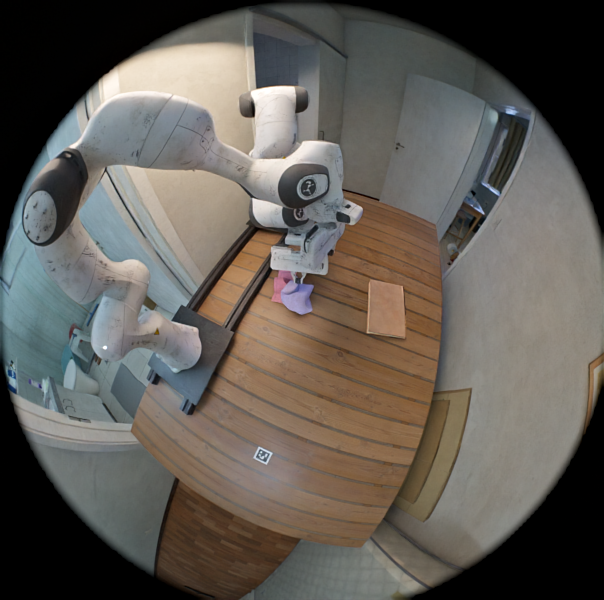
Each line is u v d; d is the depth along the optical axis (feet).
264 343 2.196
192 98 0.942
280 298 2.448
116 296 0.888
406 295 2.507
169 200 1.642
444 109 2.410
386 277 2.648
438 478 1.736
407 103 3.211
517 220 1.651
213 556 1.491
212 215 2.475
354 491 1.375
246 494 1.347
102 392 3.822
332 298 2.477
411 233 3.173
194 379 1.824
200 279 2.736
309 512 1.253
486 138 2.124
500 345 1.944
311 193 0.964
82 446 0.654
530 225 1.300
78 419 0.922
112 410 3.606
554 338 0.783
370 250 2.898
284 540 2.297
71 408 1.676
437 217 5.811
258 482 1.437
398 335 2.143
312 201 1.019
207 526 2.277
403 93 3.067
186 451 1.531
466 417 2.080
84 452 0.655
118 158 0.297
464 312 3.370
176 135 0.372
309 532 1.091
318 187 0.960
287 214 1.517
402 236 3.110
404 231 3.187
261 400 1.892
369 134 5.410
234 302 2.451
